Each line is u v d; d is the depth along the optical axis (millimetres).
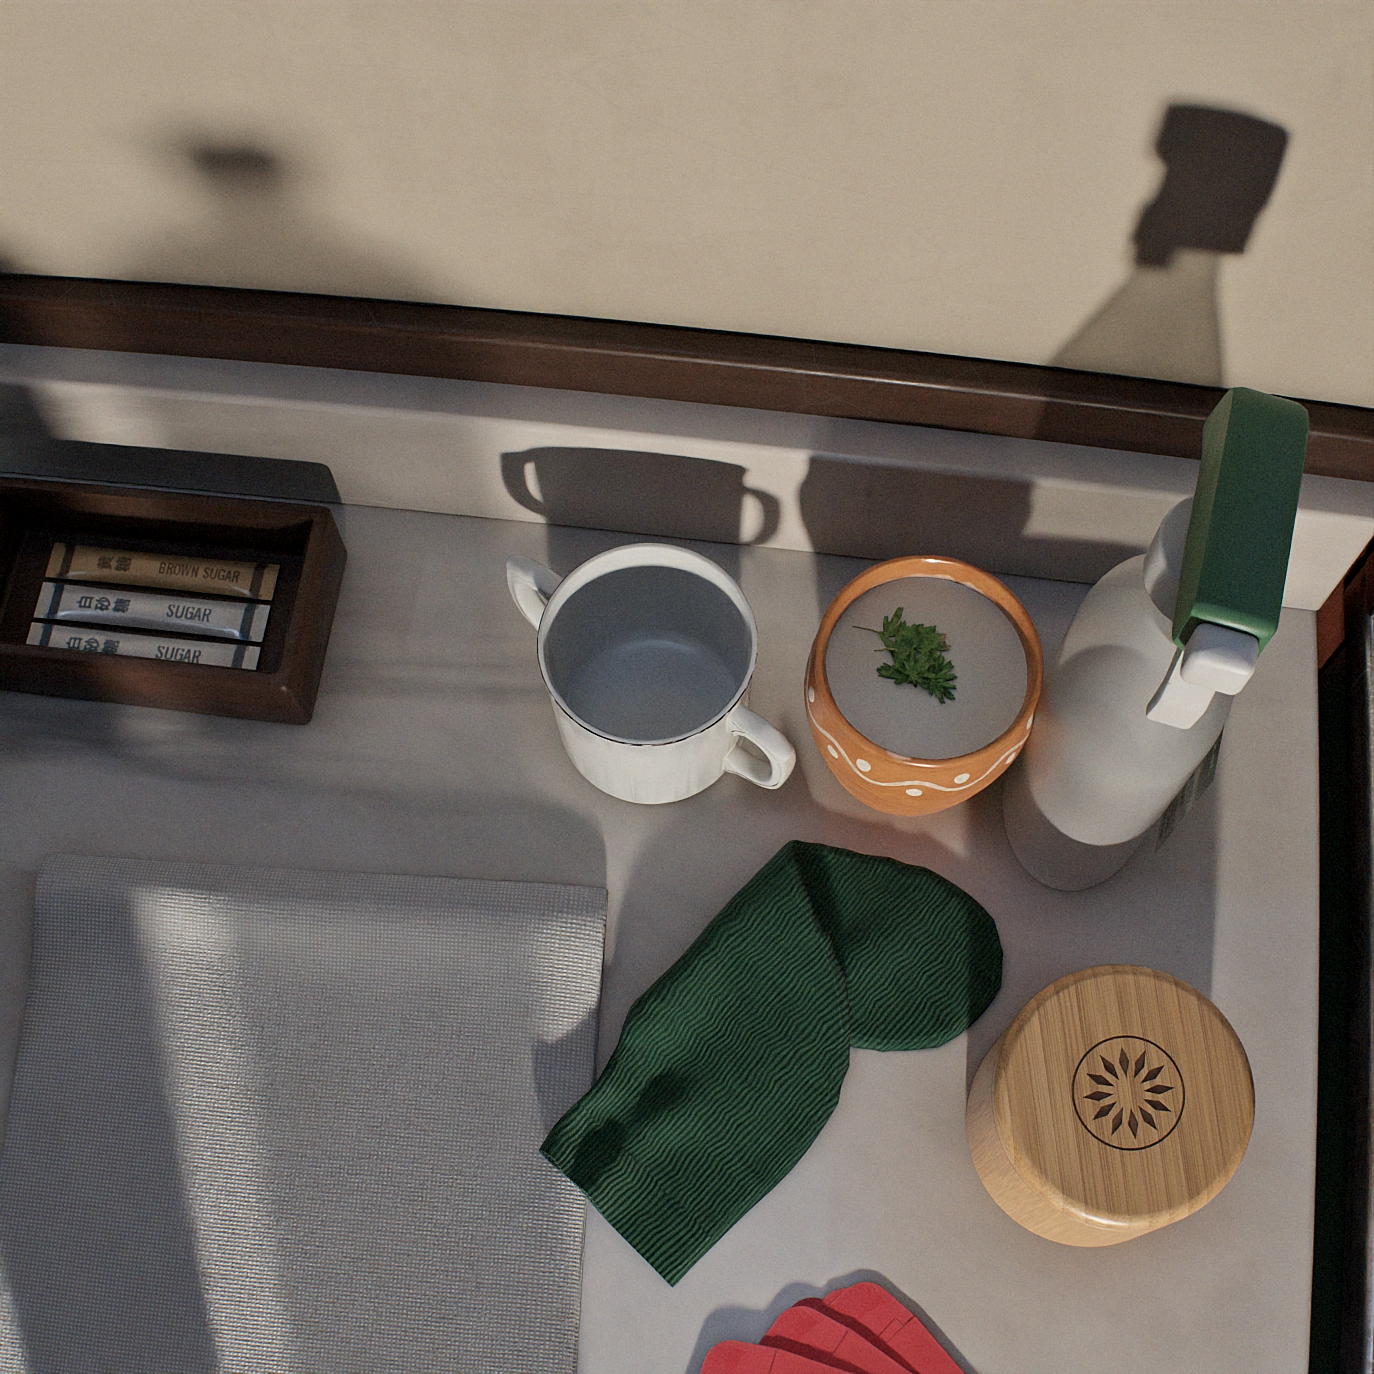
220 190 591
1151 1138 572
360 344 650
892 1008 655
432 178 575
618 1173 627
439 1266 618
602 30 501
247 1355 604
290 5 502
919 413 651
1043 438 657
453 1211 625
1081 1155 570
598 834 683
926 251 582
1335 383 621
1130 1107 576
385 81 531
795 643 714
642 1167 631
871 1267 623
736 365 637
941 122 521
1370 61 470
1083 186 540
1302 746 699
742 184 561
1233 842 684
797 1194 633
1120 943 668
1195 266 570
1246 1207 631
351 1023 651
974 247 577
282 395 664
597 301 632
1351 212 532
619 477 687
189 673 664
